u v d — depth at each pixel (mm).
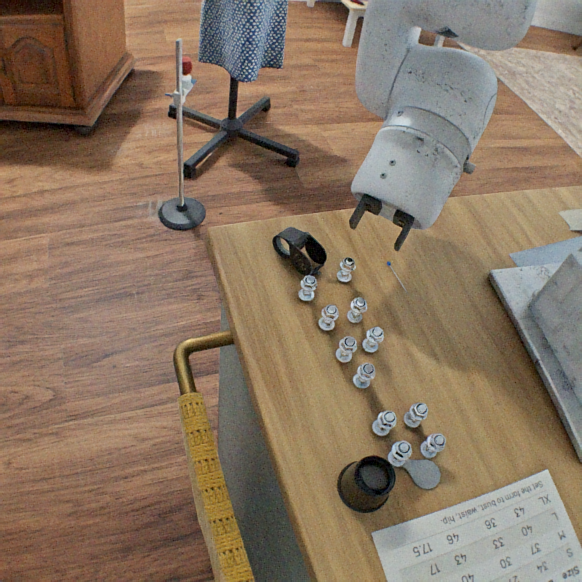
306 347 370
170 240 1531
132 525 996
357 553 281
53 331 1266
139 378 1225
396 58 369
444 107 353
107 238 1498
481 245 472
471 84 355
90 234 1498
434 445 312
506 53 3045
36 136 1773
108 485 1043
